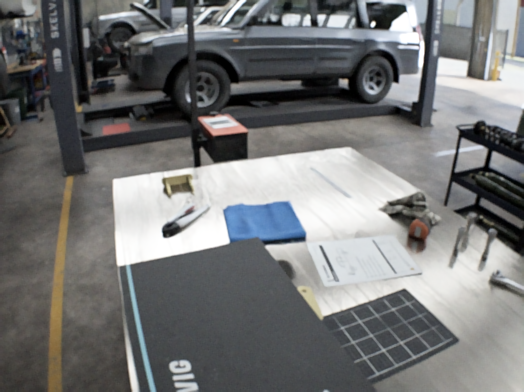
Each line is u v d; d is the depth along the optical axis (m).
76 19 5.878
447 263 1.053
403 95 7.781
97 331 1.858
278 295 0.707
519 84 11.626
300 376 0.536
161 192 1.474
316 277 1.012
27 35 8.374
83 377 1.574
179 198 1.428
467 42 17.628
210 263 0.796
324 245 1.151
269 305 0.682
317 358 0.568
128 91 7.965
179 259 0.806
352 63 5.519
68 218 2.940
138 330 0.613
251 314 0.660
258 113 5.296
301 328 0.629
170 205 1.377
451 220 1.284
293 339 0.606
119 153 4.342
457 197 3.350
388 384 0.687
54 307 1.991
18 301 2.002
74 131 3.620
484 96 8.499
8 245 2.535
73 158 3.727
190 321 0.640
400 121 5.766
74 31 5.993
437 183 3.634
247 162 1.765
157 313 0.654
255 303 0.687
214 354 0.574
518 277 0.971
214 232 1.215
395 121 5.752
